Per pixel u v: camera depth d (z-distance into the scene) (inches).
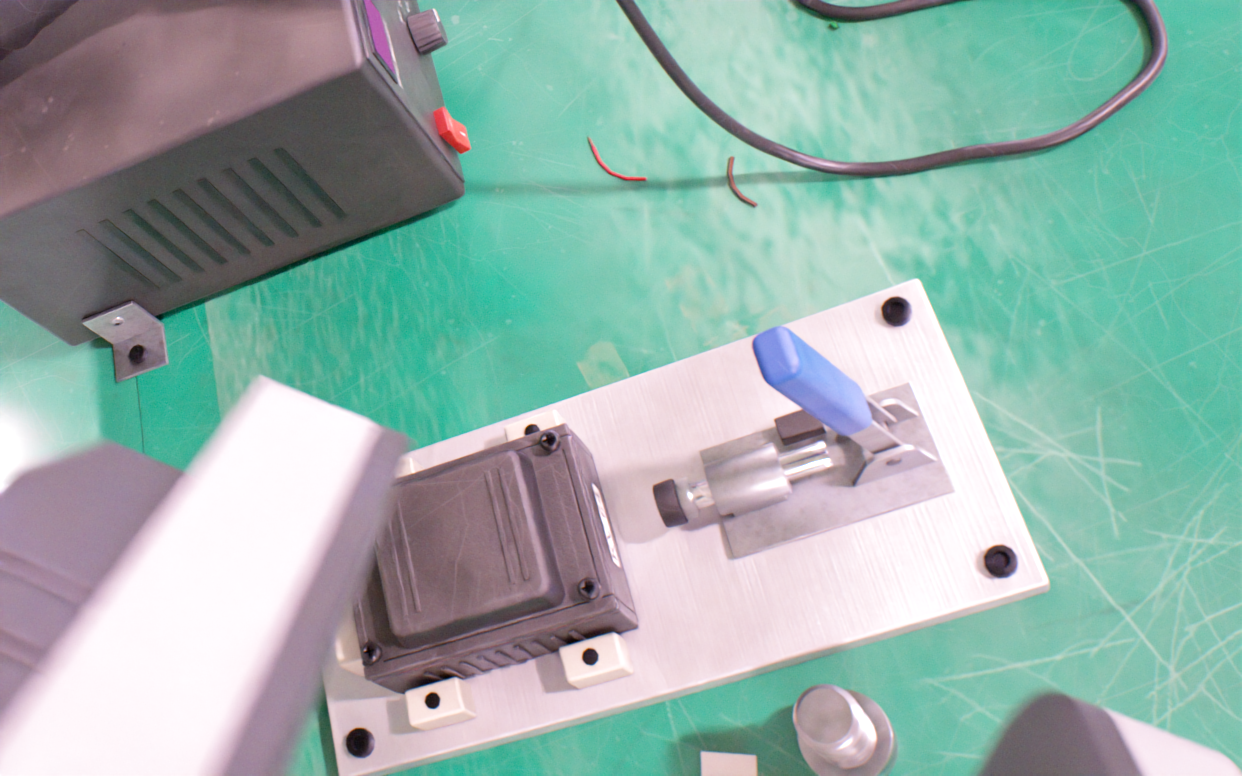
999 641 18.70
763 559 20.14
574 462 20.60
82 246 24.88
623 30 25.82
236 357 26.37
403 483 21.16
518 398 23.49
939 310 21.05
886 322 20.86
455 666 20.62
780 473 19.58
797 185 22.98
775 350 16.64
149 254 25.37
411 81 24.31
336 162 23.89
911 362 20.45
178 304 26.98
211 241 25.34
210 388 26.31
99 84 24.15
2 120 24.82
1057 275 20.49
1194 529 18.22
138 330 27.36
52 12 23.34
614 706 20.16
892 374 20.49
